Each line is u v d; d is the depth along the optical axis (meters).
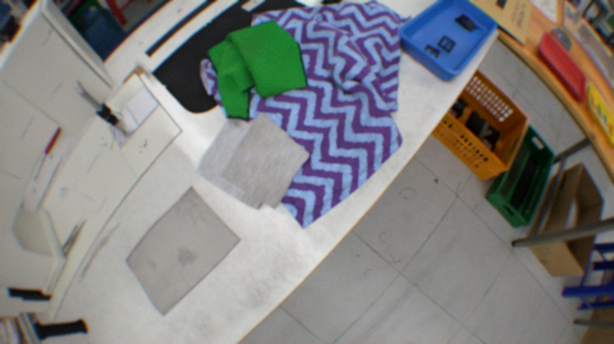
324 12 0.392
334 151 0.328
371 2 0.388
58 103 0.184
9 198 0.150
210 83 0.363
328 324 0.952
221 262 0.302
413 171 1.108
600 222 0.451
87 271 0.295
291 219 0.314
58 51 0.148
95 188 0.331
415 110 0.348
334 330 0.944
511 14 0.401
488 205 1.053
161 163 0.339
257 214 0.317
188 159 0.339
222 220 0.315
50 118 0.182
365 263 1.015
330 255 1.028
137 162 0.339
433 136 1.148
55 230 0.311
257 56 0.346
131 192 0.329
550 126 1.153
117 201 0.324
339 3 0.384
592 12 1.713
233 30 0.398
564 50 0.365
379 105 0.308
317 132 0.339
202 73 0.366
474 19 0.391
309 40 0.354
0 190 0.131
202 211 0.316
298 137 0.339
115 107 0.369
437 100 0.352
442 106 0.349
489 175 1.012
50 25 0.120
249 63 0.342
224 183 0.327
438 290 0.968
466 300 0.945
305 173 0.326
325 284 0.997
